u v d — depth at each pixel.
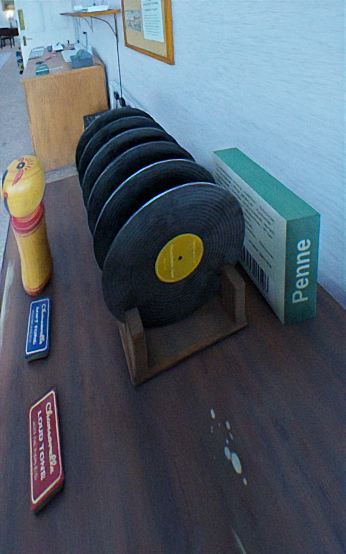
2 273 0.348
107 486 0.185
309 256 0.252
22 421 0.219
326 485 0.176
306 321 0.263
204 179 0.300
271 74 0.353
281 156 0.355
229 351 0.248
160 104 0.743
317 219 0.246
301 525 0.164
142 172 0.272
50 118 1.319
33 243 0.308
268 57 0.354
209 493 0.178
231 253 0.275
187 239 0.252
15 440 0.210
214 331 0.258
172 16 0.605
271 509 0.170
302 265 0.252
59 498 0.183
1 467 0.198
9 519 0.177
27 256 0.310
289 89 0.329
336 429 0.198
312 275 0.256
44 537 0.170
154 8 0.680
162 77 0.705
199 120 0.549
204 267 0.267
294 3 0.307
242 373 0.232
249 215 0.296
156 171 0.277
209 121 0.513
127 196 0.272
